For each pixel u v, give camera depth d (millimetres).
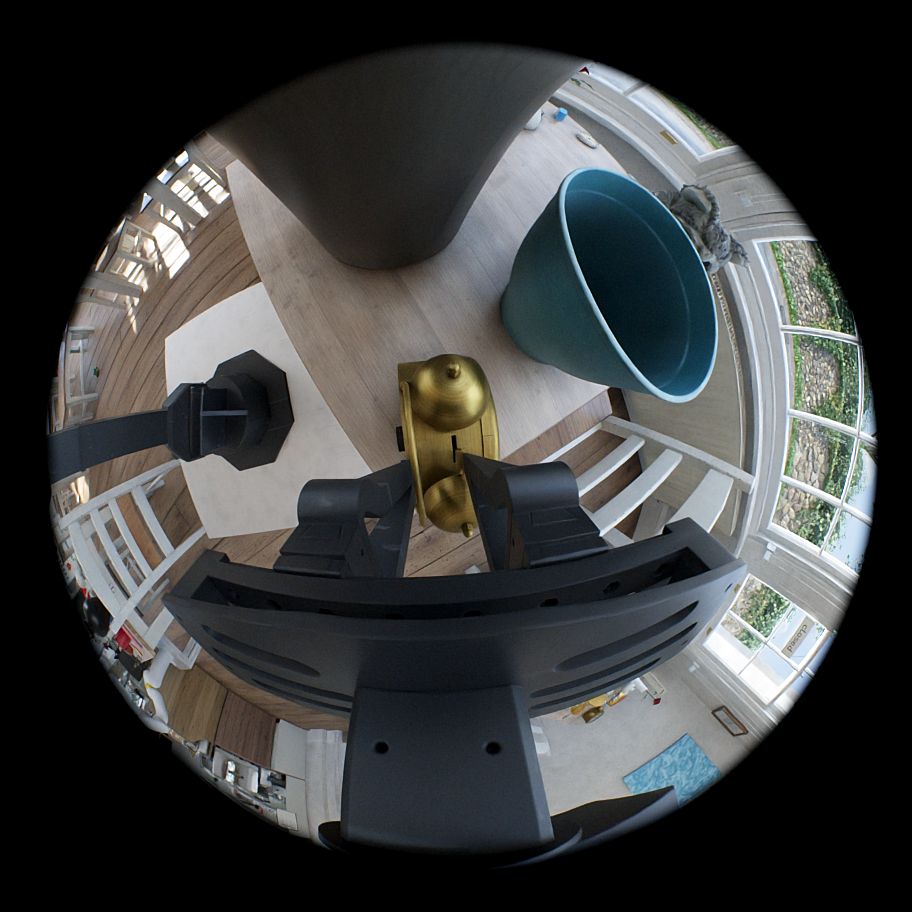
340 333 220
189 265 502
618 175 77
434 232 157
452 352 249
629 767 448
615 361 119
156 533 437
